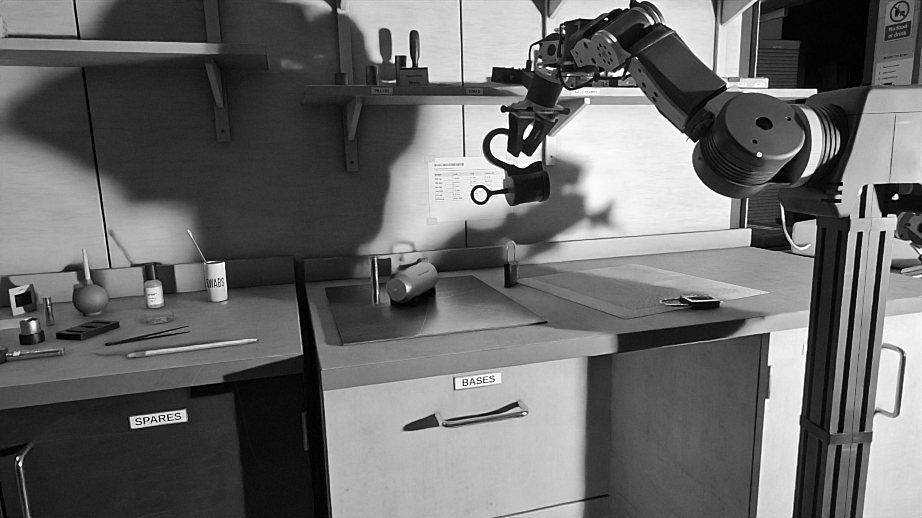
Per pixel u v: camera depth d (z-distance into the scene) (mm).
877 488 1161
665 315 983
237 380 821
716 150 718
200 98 1215
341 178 1322
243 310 1085
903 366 1066
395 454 855
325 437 841
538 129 1106
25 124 1136
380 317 1002
